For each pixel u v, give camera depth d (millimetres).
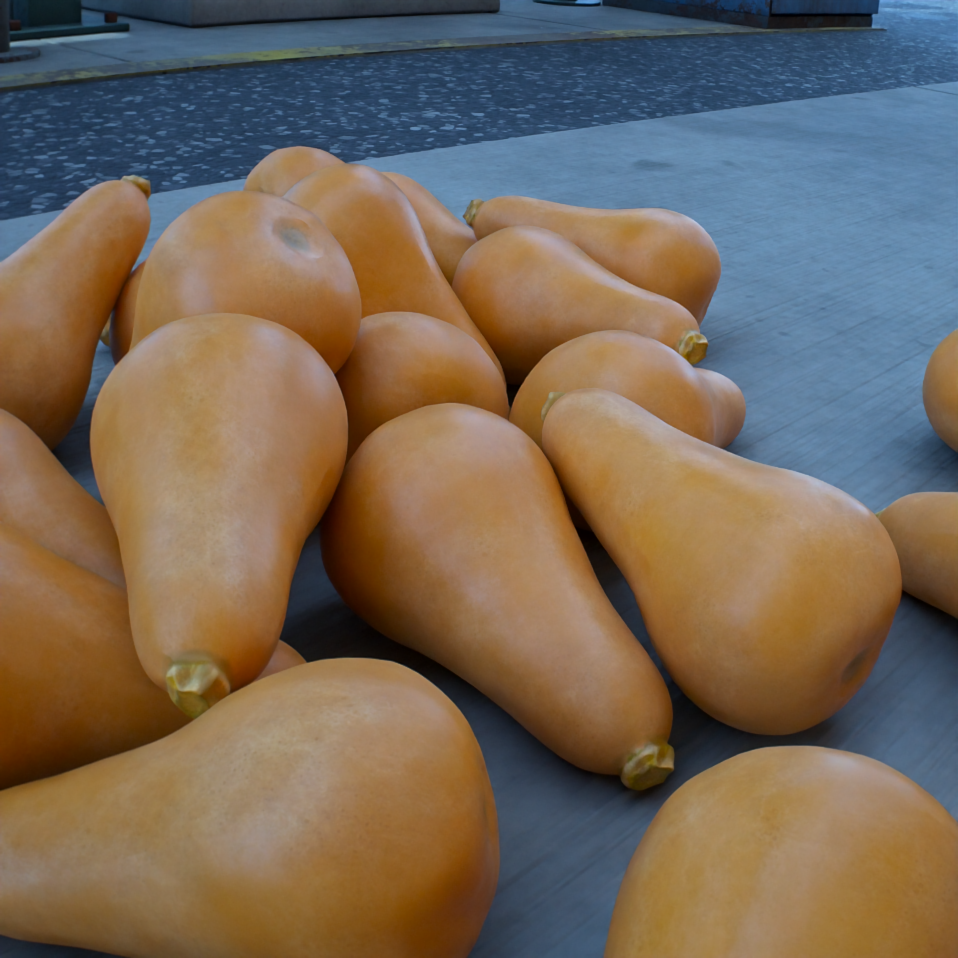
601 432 305
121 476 245
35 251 373
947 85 1626
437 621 271
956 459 444
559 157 928
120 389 260
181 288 302
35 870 176
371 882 166
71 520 271
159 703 229
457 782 183
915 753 276
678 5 2324
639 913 166
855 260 704
